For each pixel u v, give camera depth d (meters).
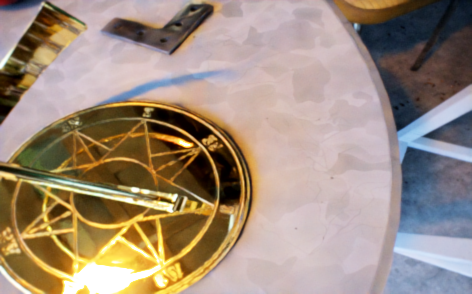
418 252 0.406
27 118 0.181
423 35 1.084
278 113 0.168
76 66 0.194
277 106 0.170
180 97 0.178
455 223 0.821
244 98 0.174
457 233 0.811
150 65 0.189
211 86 0.179
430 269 0.782
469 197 0.846
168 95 0.179
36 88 0.190
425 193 0.860
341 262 0.134
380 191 0.146
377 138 0.157
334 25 0.190
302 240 0.140
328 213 0.144
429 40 0.878
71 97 0.185
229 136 0.165
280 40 0.189
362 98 0.167
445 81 1.001
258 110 0.170
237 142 0.163
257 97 0.173
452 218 0.827
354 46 0.182
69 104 0.183
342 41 0.184
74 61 0.196
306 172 0.153
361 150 0.155
